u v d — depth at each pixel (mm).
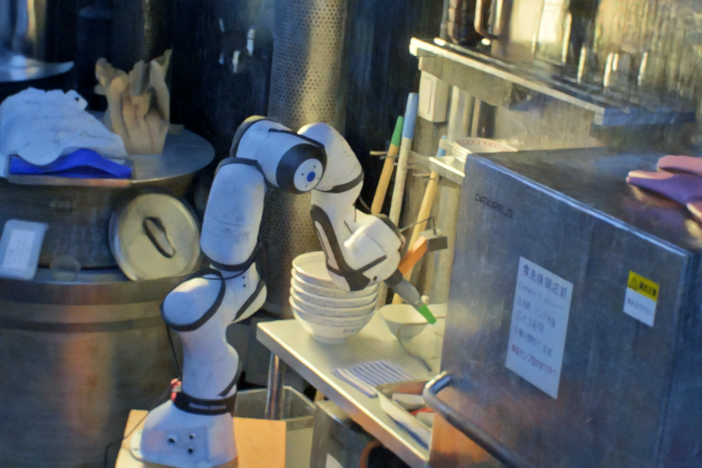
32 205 3957
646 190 2551
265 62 4721
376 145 4137
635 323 2302
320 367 3259
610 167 2691
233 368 2958
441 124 3843
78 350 3975
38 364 3967
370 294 3363
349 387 3165
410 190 3990
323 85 4004
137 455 2961
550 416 2503
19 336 3946
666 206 2458
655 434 2274
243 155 2883
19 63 5287
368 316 3365
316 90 3963
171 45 5208
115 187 3901
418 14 3917
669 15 3073
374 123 4141
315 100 4007
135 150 4242
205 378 2932
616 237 2333
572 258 2433
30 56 5291
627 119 2906
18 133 4026
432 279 3771
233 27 4917
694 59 3014
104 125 4318
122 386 4056
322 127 2933
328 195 2987
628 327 2317
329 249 3076
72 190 3951
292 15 3930
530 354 2545
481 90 3555
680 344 2243
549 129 3445
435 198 3884
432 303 3777
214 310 2857
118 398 4059
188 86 5264
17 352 3958
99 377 4016
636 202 2465
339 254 3070
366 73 4168
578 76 3186
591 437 2409
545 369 2509
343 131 4074
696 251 2217
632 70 3181
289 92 3976
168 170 4123
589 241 2392
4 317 3937
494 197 2619
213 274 2938
